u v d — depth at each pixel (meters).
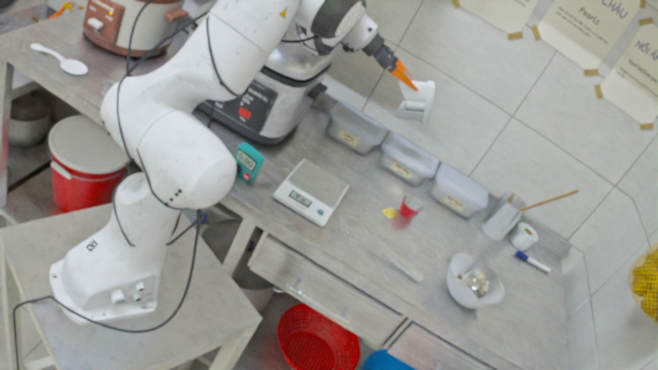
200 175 0.681
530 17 1.317
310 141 1.466
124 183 0.797
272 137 1.312
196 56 0.682
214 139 0.718
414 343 1.159
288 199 1.197
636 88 1.290
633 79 1.282
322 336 1.793
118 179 1.681
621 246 1.363
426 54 1.470
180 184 0.688
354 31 1.222
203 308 0.960
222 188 0.711
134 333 0.852
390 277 1.162
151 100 0.707
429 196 1.518
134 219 0.778
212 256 1.071
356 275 1.137
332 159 1.442
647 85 1.273
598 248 1.497
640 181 1.405
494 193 1.597
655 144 1.339
